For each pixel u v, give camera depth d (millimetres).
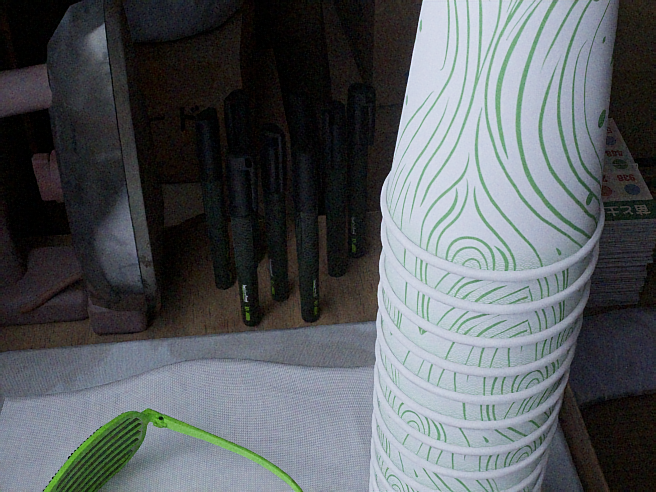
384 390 402
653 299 1720
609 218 1579
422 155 313
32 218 1219
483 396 361
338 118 606
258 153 1221
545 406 377
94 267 616
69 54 549
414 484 408
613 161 1694
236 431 557
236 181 578
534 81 281
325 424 560
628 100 1892
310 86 1765
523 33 273
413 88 310
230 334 617
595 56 285
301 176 581
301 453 545
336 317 670
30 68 568
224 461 542
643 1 1750
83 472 504
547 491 525
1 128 1102
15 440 553
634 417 1525
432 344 354
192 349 606
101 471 520
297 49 1712
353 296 685
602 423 1517
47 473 536
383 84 1267
